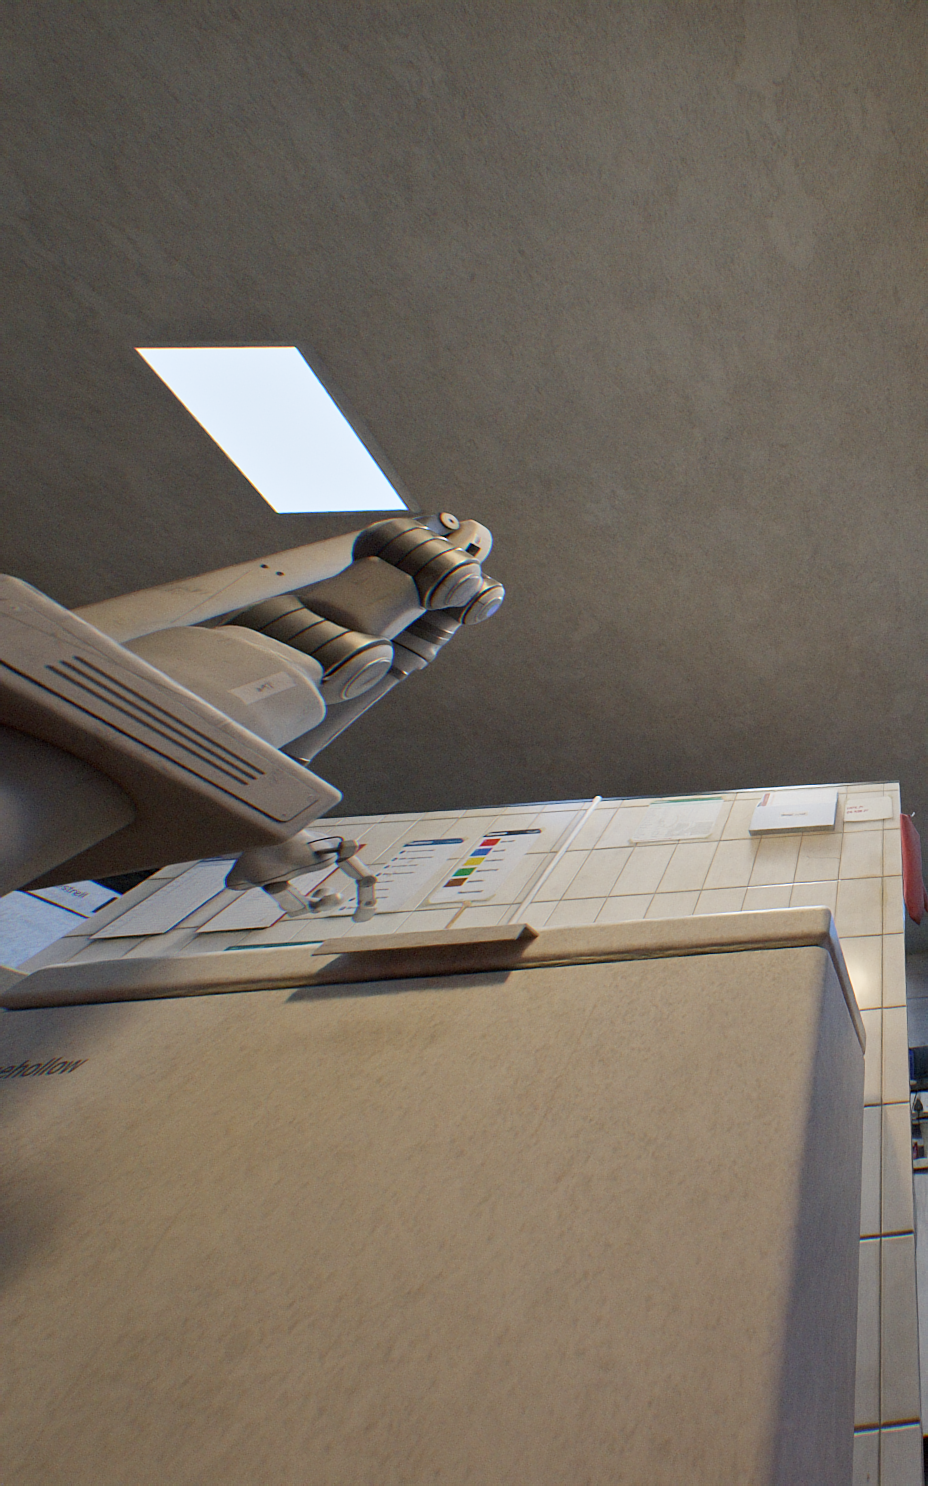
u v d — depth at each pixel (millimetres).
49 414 1763
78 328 1625
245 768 459
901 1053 1099
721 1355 356
